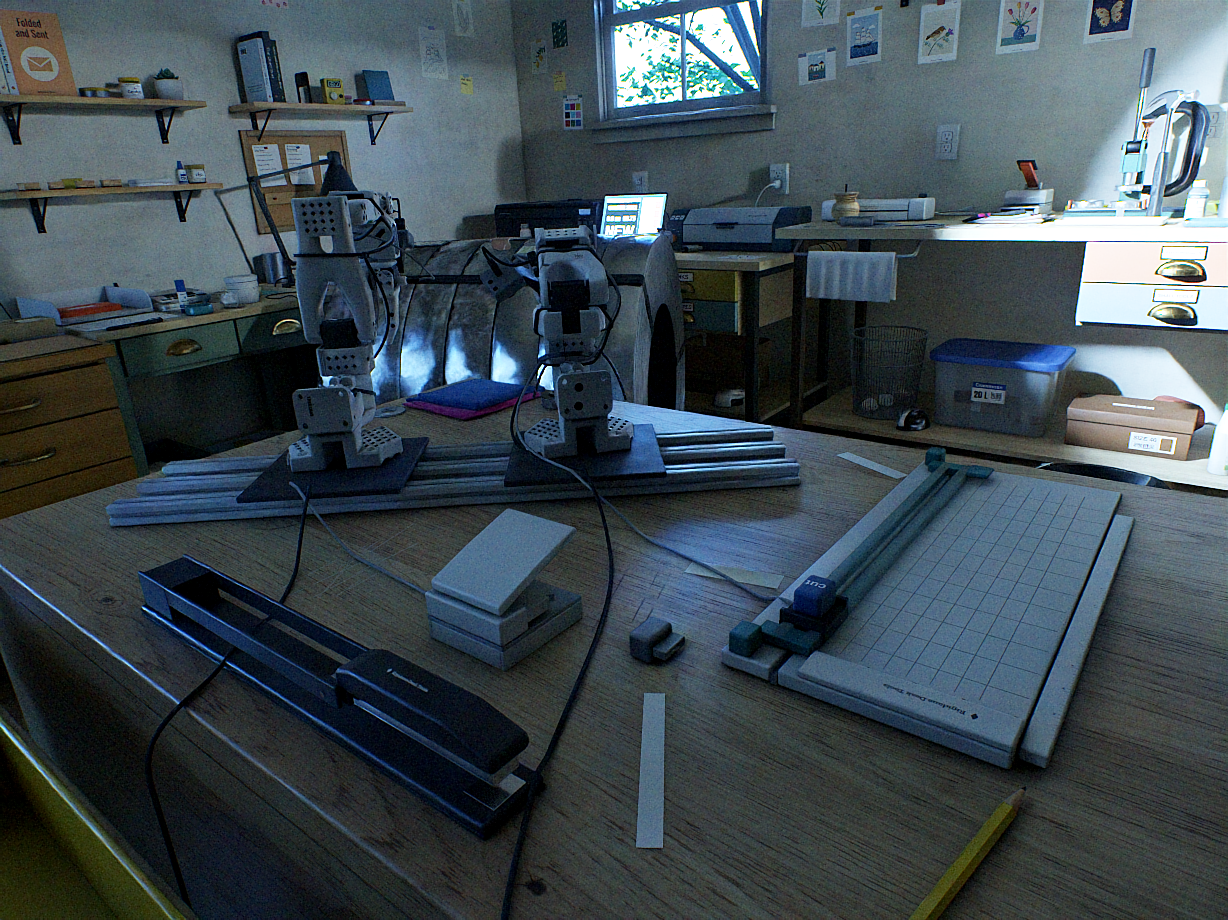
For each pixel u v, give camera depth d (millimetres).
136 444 2250
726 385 3057
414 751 408
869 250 3047
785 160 3206
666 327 2544
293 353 3157
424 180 3592
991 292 2880
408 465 766
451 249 2283
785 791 379
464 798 375
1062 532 592
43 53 2335
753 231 2862
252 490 724
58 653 620
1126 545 593
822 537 632
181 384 2902
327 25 3109
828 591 476
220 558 654
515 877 341
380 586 594
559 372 826
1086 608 493
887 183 2990
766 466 729
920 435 2606
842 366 3316
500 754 358
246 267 3018
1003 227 2208
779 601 520
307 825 397
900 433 2635
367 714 438
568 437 757
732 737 417
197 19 2738
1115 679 445
